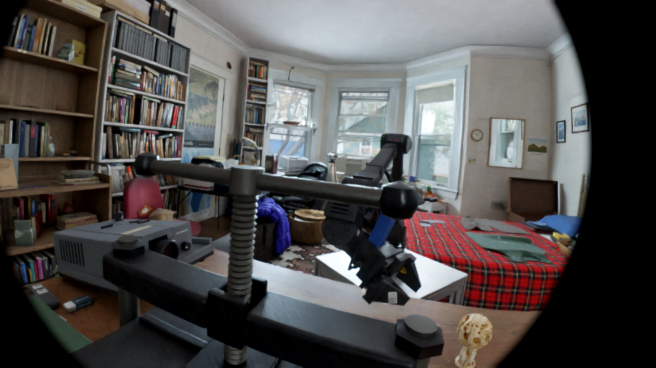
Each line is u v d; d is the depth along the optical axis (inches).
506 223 88.86
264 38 149.40
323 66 189.25
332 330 8.12
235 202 9.60
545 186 106.89
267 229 96.07
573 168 93.77
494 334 18.24
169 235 21.79
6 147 46.43
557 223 75.41
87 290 20.72
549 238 70.25
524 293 47.88
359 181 20.36
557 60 108.50
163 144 100.95
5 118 57.24
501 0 85.00
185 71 108.52
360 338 7.76
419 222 86.73
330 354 7.52
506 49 122.98
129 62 82.61
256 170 9.36
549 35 99.53
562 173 103.06
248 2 110.18
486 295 50.74
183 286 9.96
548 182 106.78
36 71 64.17
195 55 126.26
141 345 10.12
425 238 69.95
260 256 96.82
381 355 7.06
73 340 12.01
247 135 161.13
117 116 80.77
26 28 52.85
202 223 138.83
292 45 156.94
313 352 7.72
